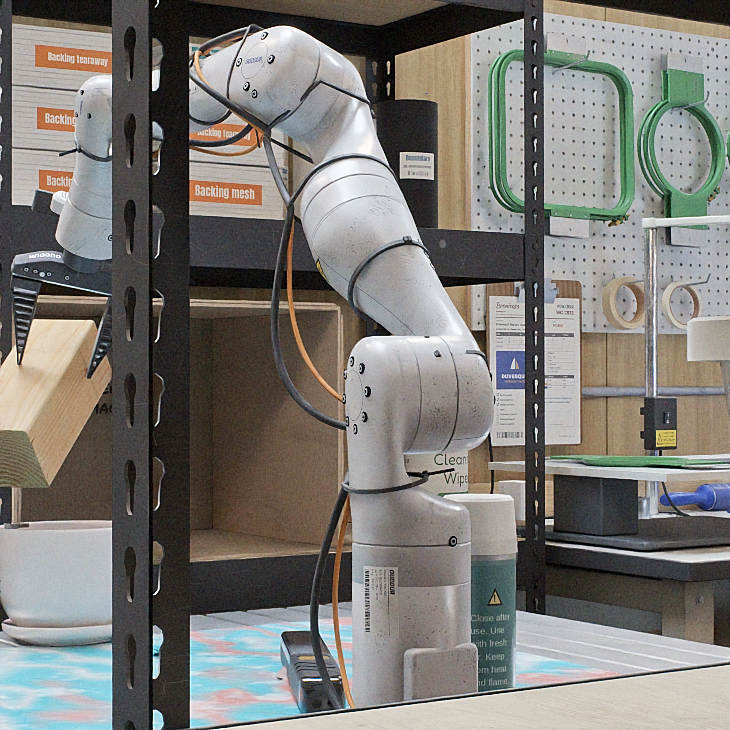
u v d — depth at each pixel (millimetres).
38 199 2028
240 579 2418
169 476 785
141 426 746
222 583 2403
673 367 3496
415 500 1291
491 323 3206
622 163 3352
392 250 1413
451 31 2921
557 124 3307
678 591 2551
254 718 1555
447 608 1301
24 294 1978
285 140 2811
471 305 3199
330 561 2499
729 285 3549
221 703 1628
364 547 1311
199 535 2745
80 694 1677
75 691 1693
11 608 1986
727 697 866
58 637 1964
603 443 3394
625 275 3396
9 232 2237
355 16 2993
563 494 2776
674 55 3423
